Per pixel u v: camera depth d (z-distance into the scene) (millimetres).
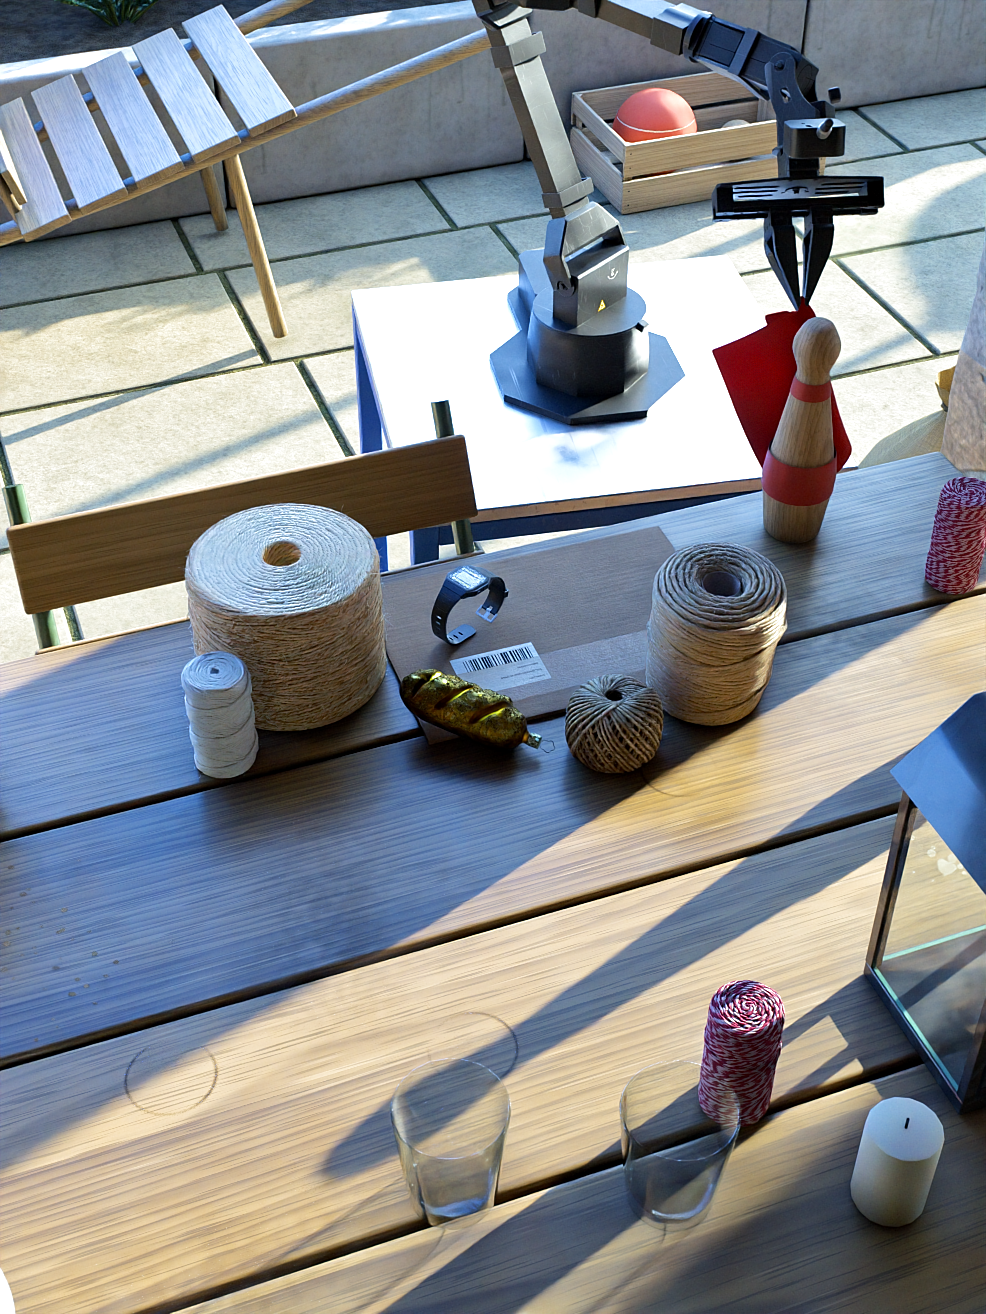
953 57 4226
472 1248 1080
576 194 1801
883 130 4138
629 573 1588
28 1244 1081
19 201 3026
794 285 1551
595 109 3937
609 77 3932
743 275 3599
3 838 1349
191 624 1424
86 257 3649
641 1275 1066
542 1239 1084
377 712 1453
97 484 3022
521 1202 1104
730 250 3672
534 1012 1218
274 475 1583
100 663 1501
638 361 1877
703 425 1842
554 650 1506
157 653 1511
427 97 3805
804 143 1451
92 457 3085
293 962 1251
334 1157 1129
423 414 1858
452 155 3914
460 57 3119
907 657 1507
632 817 1361
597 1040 1199
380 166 3869
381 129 3814
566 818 1360
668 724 1442
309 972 1245
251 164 3758
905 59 4181
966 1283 1061
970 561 1548
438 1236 1086
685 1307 1050
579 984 1236
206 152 3060
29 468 3059
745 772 1399
